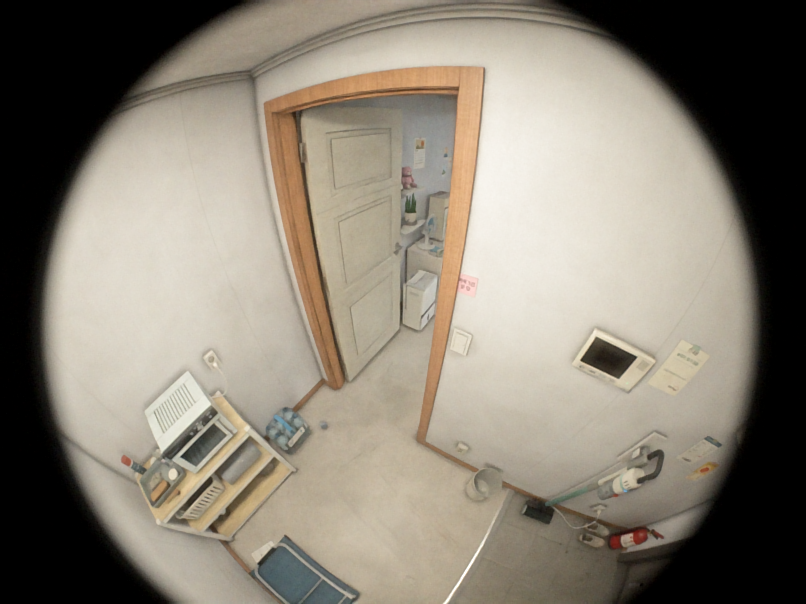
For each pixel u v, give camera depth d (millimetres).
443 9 296
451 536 1347
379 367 2394
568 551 1134
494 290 788
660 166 305
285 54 540
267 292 1377
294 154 983
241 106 736
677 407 548
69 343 441
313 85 626
